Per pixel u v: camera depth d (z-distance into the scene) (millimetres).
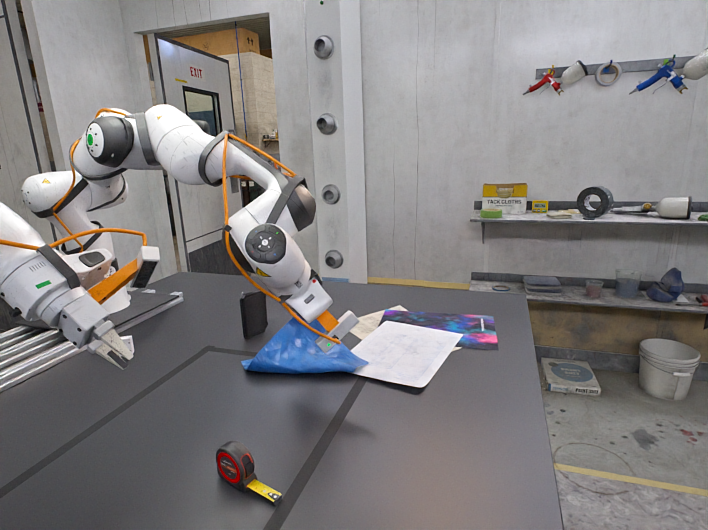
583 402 2190
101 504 590
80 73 2630
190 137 840
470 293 1365
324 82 2426
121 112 963
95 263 612
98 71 2746
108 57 2809
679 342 2279
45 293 552
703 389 2264
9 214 578
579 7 2093
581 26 2111
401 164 2559
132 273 656
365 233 2721
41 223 2742
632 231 2271
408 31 2359
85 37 2649
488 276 2542
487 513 553
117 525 555
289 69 2621
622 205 2230
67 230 1093
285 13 2542
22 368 921
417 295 1364
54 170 10523
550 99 2232
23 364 940
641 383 2281
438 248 2620
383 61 2440
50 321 566
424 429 721
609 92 2145
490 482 603
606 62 2117
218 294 1443
